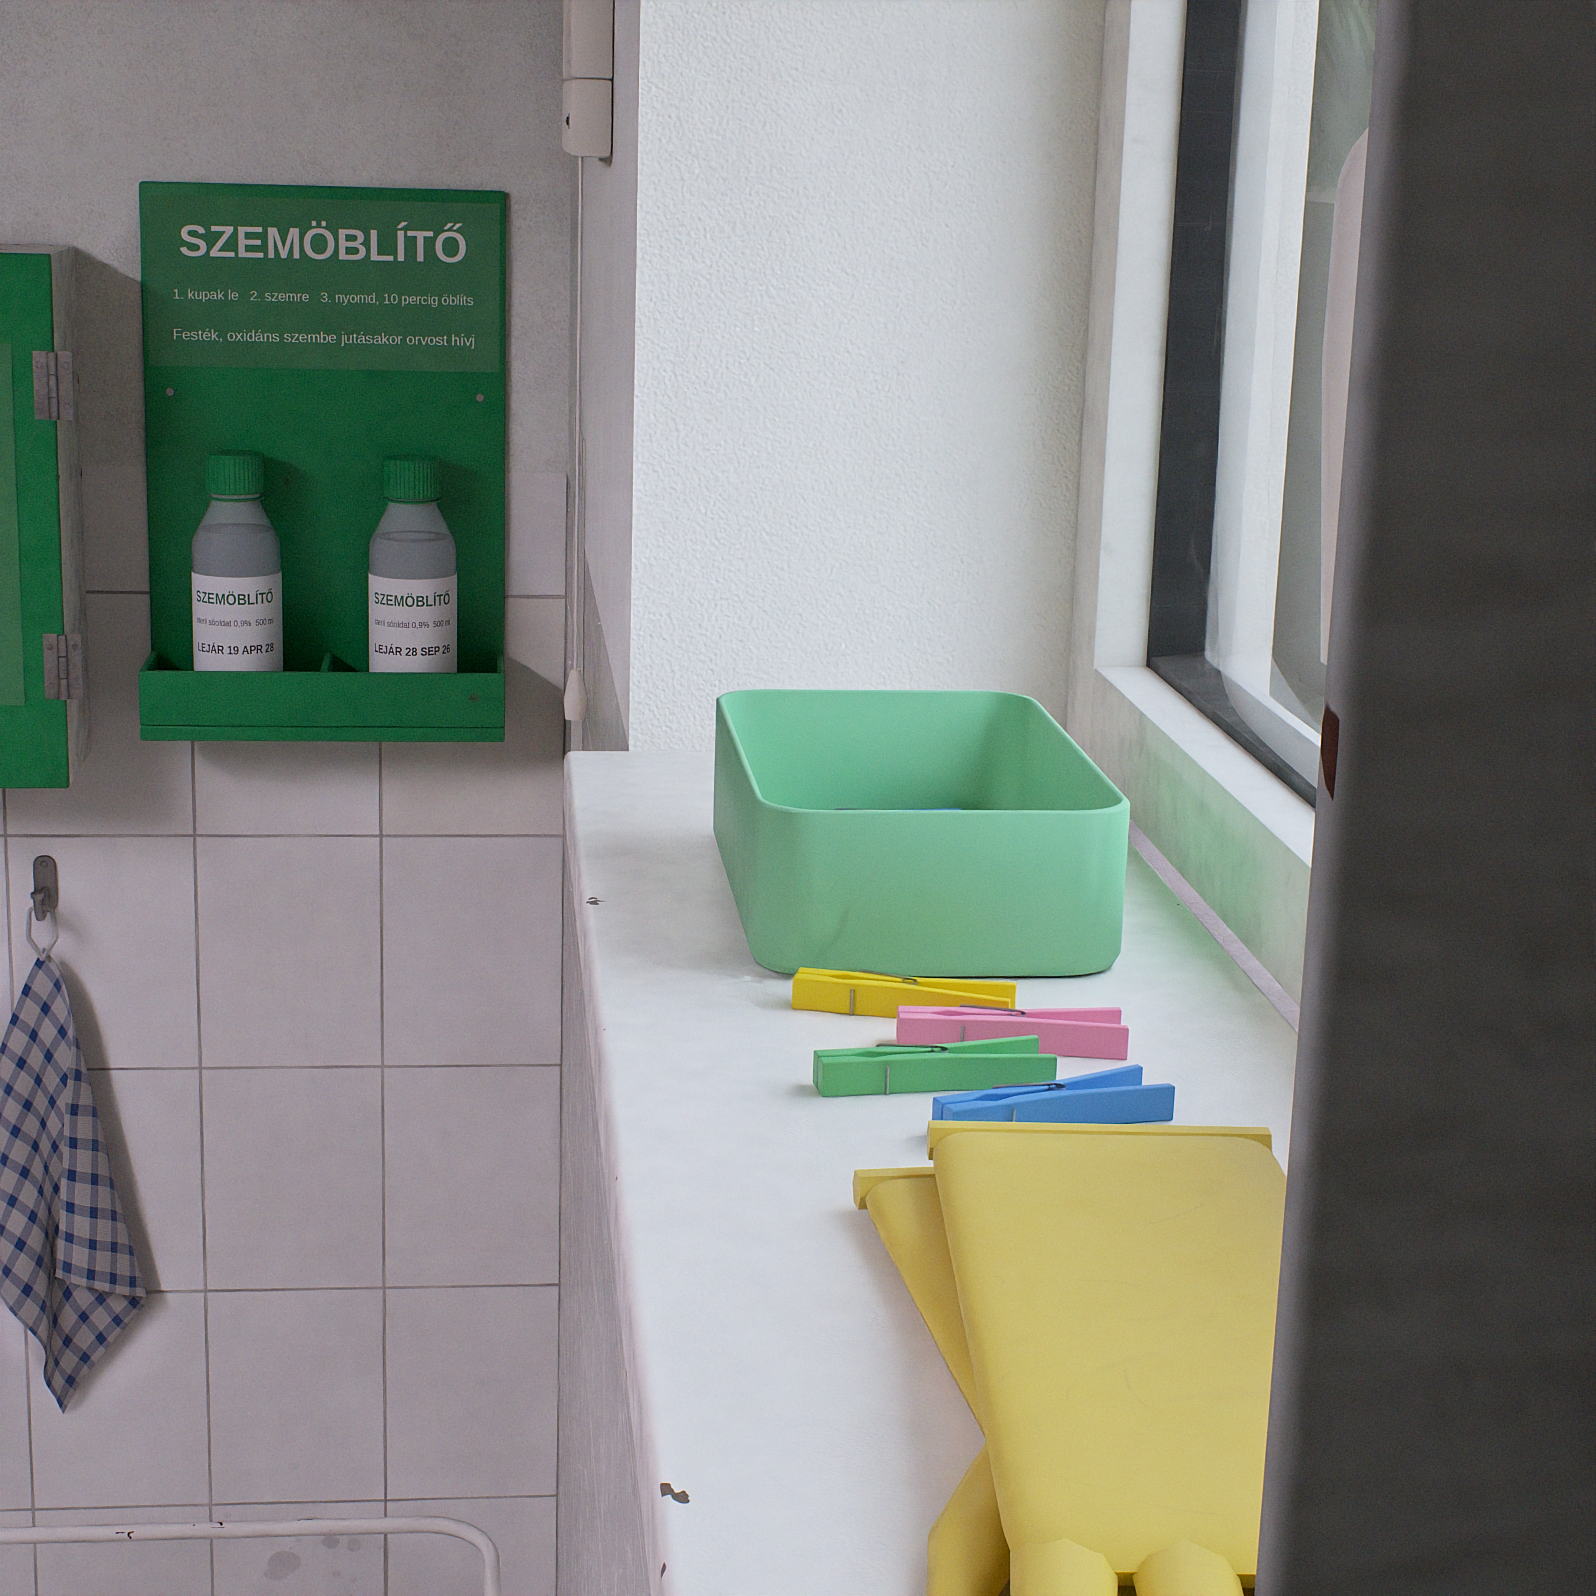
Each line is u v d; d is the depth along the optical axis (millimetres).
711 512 1242
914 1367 648
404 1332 2363
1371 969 107
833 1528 573
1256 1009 918
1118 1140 726
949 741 1121
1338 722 105
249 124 2107
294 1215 2326
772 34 1194
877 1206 719
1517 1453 113
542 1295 2368
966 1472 587
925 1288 668
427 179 2132
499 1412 2391
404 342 2152
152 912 2249
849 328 1228
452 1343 2370
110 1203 2268
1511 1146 109
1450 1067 108
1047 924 936
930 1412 626
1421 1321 111
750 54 1195
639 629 1251
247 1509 2387
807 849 921
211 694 2118
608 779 1205
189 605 2184
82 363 2137
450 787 2251
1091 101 1216
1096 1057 865
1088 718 1233
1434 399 102
